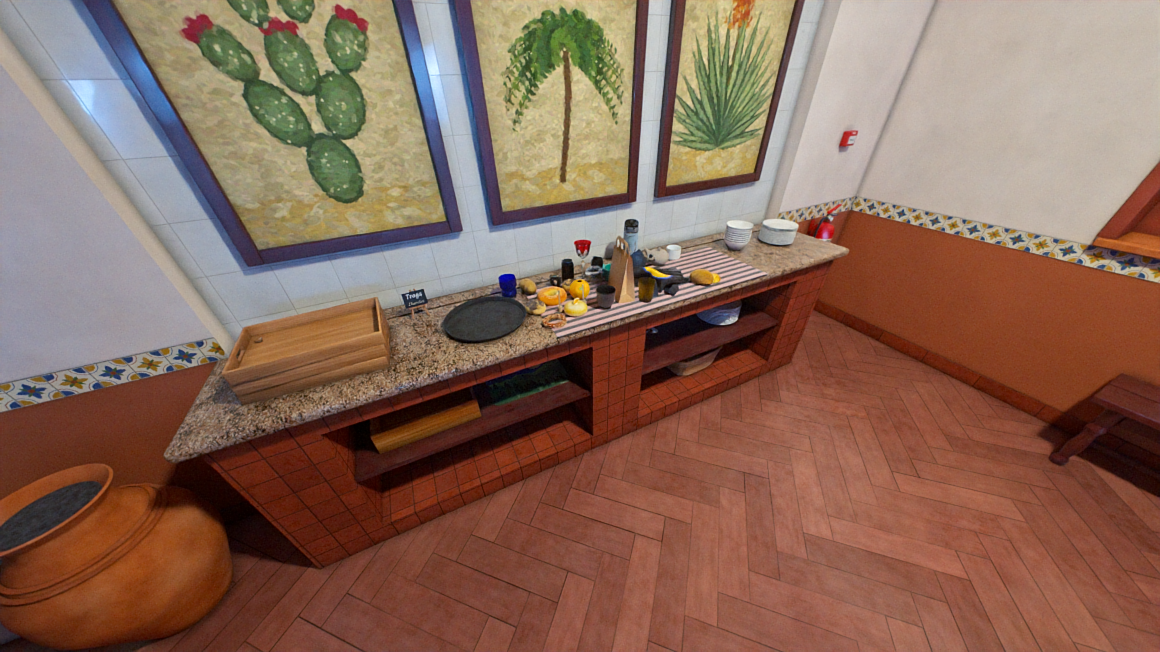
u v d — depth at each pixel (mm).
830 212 2496
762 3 1712
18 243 1025
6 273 1044
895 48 2135
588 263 2039
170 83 1047
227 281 1360
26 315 1105
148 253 1154
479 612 1438
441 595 1490
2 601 1052
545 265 1940
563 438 1991
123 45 969
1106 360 1893
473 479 1796
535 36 1379
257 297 1429
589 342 1610
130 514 1207
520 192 1658
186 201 1201
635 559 1582
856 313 2948
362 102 1254
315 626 1415
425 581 1534
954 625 1366
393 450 1553
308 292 1500
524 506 1796
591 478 1915
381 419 1692
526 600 1467
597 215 1925
